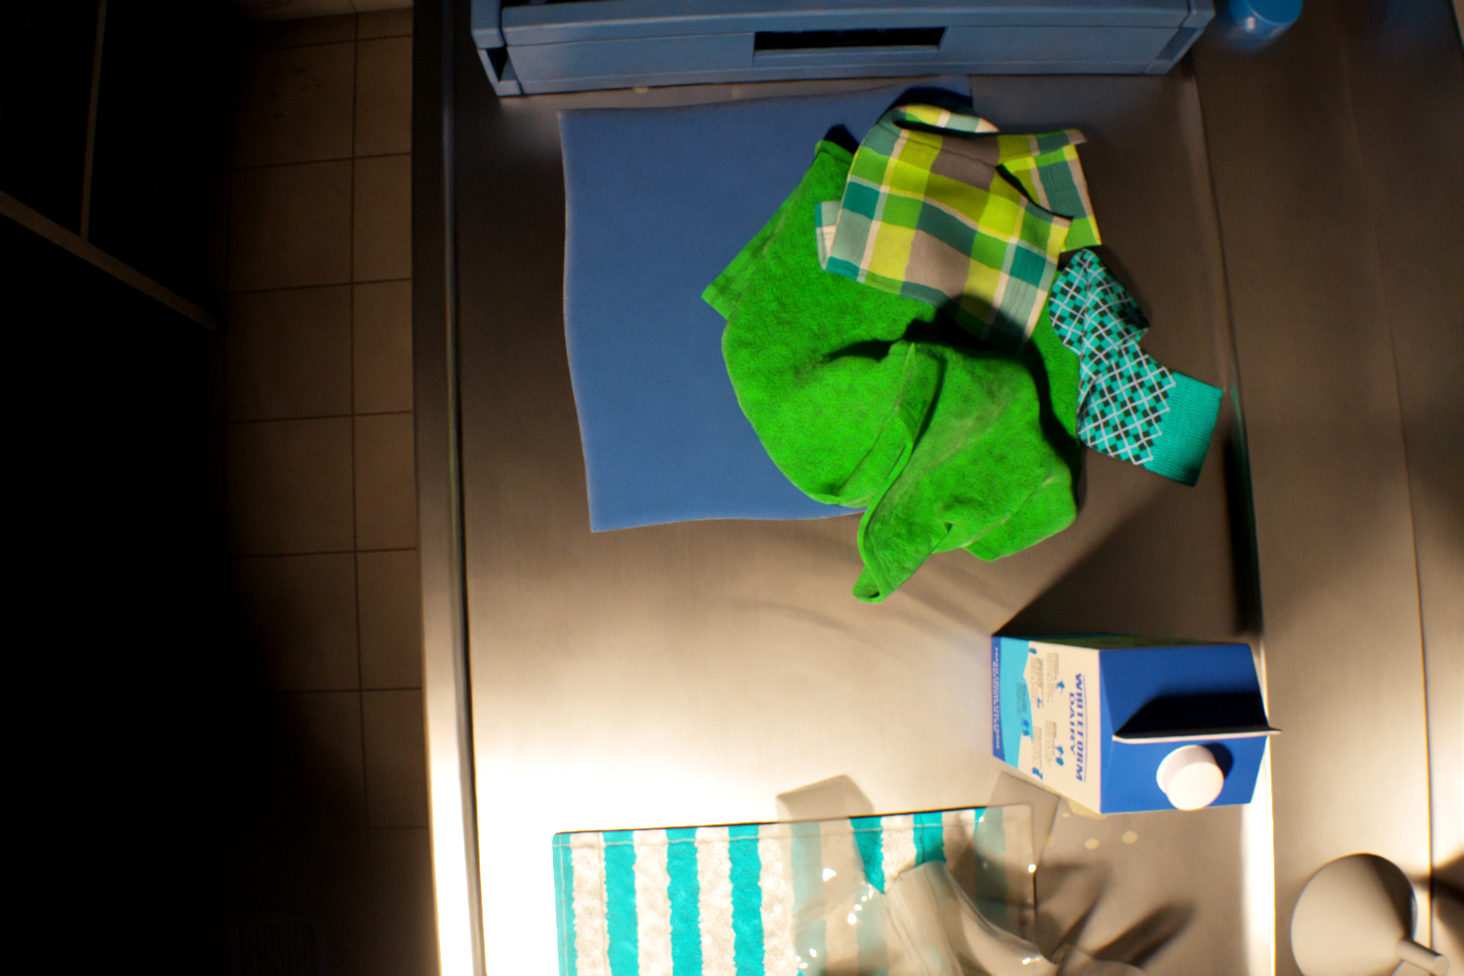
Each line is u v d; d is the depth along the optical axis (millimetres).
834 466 778
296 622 1659
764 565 789
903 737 776
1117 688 546
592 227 816
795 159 821
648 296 810
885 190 792
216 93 1755
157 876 1616
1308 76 811
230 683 1649
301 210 1731
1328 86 810
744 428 799
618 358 805
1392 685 759
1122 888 762
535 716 778
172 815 1627
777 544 791
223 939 1605
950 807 770
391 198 1732
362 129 1746
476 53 833
